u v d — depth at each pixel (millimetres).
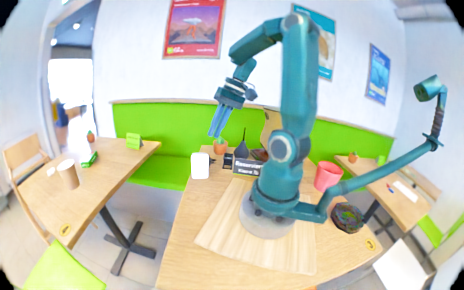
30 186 185
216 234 290
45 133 1057
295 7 726
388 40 707
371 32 723
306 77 188
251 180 524
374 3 516
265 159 616
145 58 902
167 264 214
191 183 472
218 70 987
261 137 632
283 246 266
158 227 986
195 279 197
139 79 972
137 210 1019
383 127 1182
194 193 429
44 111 939
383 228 877
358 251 228
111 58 853
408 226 229
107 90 975
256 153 679
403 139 1041
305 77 186
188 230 304
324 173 444
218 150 663
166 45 858
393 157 1213
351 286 494
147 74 962
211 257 248
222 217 339
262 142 628
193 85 1027
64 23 1586
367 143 1201
